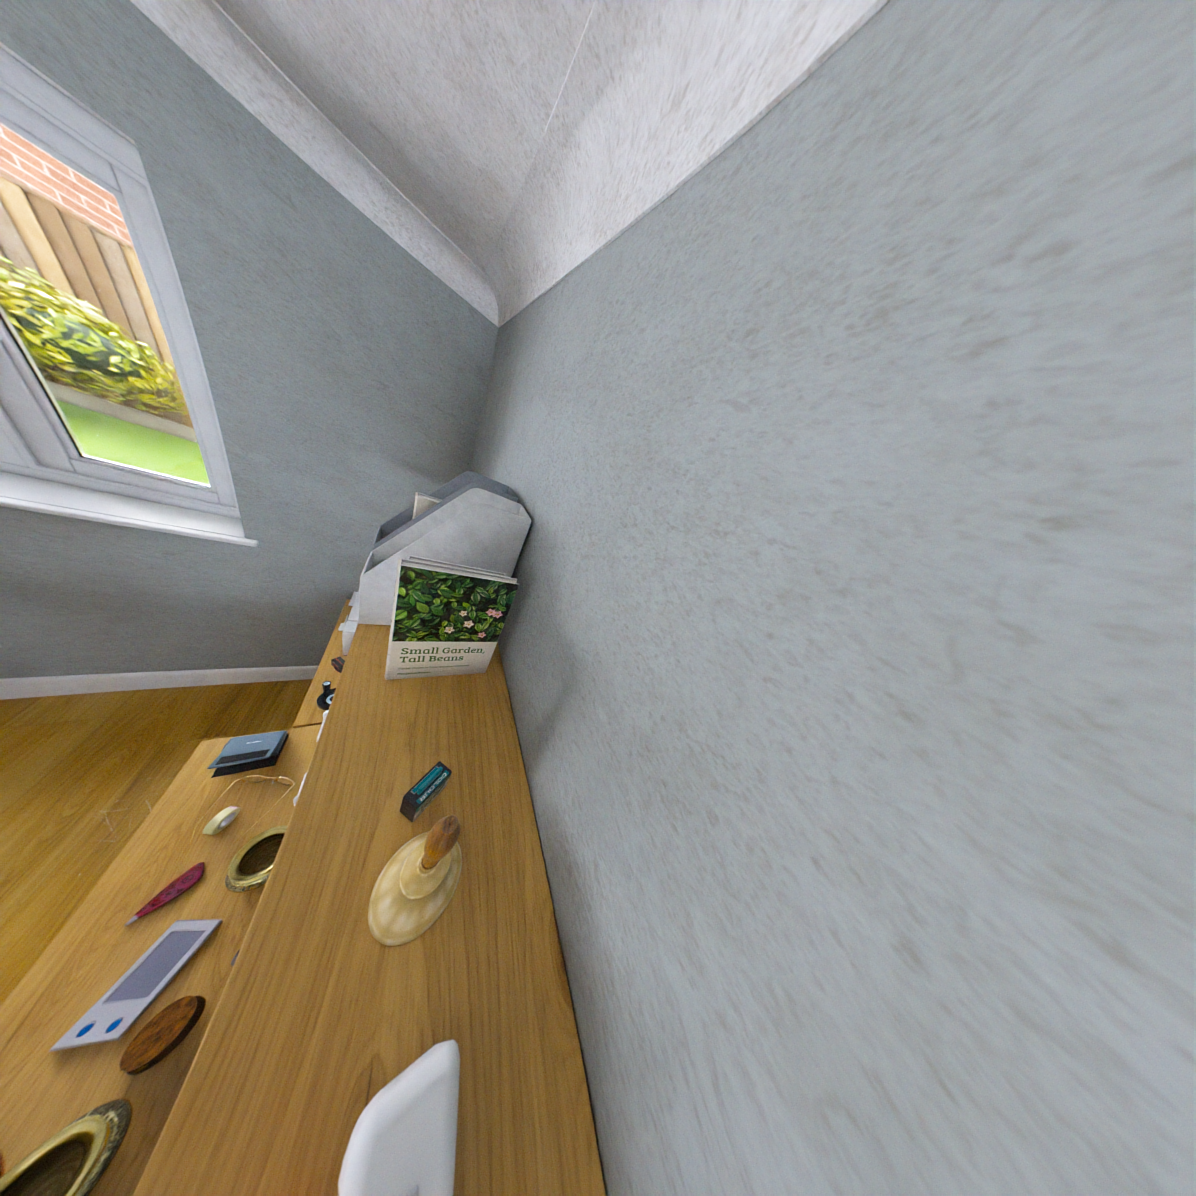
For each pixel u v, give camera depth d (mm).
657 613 235
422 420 1155
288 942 225
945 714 108
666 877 200
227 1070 188
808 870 136
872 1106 117
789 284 177
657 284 288
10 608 1040
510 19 328
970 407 113
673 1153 178
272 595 1330
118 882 622
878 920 117
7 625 1064
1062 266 103
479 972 254
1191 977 79
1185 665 80
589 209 414
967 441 112
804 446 158
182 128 688
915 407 125
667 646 222
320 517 1216
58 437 962
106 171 765
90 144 739
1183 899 79
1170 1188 81
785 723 150
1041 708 94
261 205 763
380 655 452
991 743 100
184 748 1257
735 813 166
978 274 117
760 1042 146
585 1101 233
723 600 187
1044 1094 92
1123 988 84
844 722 131
